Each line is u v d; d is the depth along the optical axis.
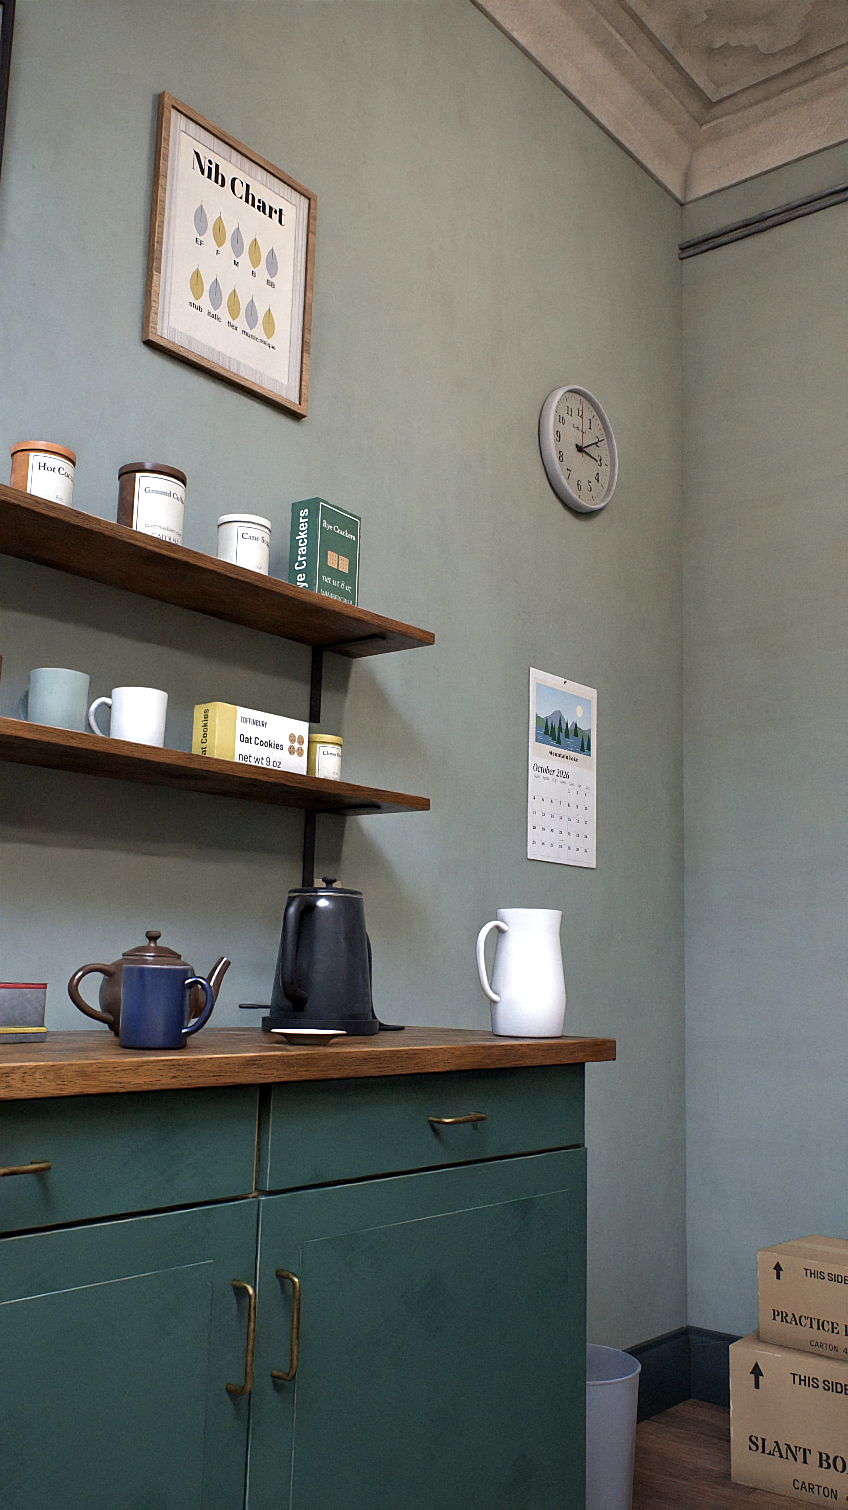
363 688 2.482
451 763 2.675
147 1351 1.381
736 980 3.271
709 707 3.430
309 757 2.185
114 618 2.038
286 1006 1.957
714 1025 3.291
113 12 2.142
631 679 3.278
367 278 2.595
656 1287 3.125
